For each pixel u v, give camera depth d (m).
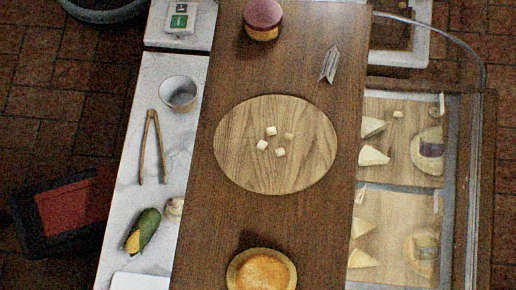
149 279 1.834
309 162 1.501
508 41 3.011
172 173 1.941
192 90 1.975
